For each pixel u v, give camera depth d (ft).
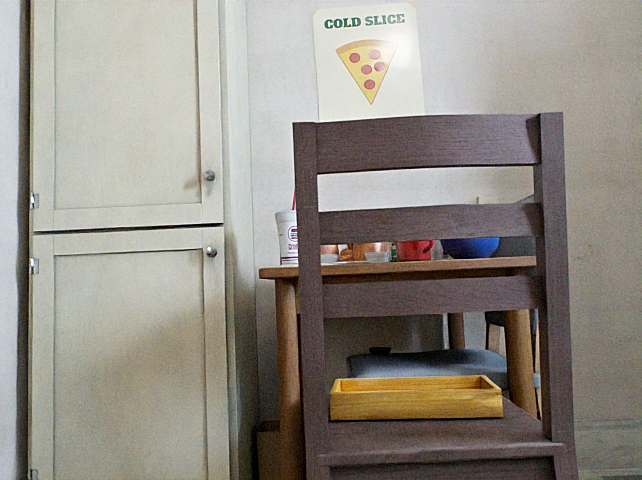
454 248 4.192
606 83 6.586
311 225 2.584
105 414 4.931
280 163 6.589
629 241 6.407
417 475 2.623
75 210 5.083
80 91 5.214
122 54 5.238
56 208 5.115
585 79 6.596
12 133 5.161
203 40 5.205
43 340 4.979
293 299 4.036
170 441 4.896
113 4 5.286
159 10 5.270
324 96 6.642
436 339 6.355
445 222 2.580
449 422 3.060
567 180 6.490
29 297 5.082
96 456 4.899
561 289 2.609
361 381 3.627
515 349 3.966
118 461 4.891
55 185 5.136
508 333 4.027
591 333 6.321
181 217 5.054
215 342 4.941
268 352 6.387
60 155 5.161
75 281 5.048
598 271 6.384
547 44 6.647
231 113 5.359
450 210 2.587
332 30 6.716
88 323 5.010
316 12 6.742
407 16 6.710
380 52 6.676
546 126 2.596
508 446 2.610
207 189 5.072
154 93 5.195
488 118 2.599
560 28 6.662
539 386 4.144
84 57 5.244
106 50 5.245
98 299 5.028
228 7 5.461
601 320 6.332
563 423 2.619
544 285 2.630
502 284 2.623
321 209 6.526
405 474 2.623
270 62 6.707
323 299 2.628
